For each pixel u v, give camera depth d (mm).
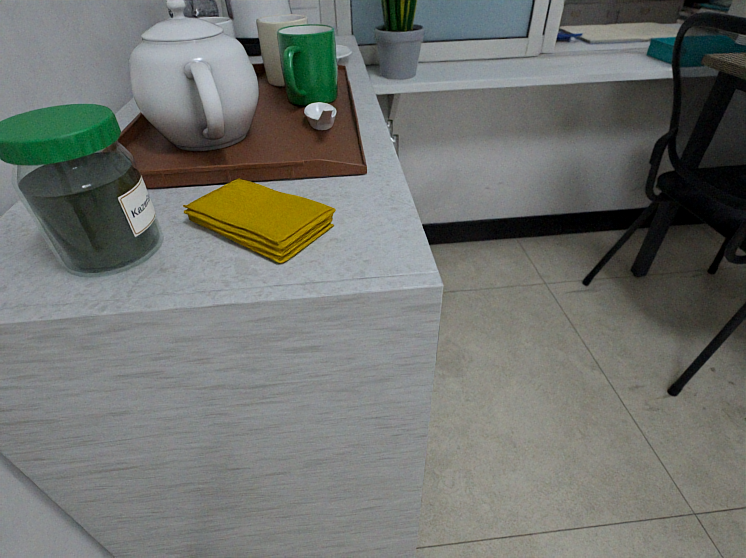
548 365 1281
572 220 1776
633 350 1318
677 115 1154
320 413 404
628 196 1744
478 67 1337
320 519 547
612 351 1317
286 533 562
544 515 956
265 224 356
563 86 1441
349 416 412
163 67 438
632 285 1554
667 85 1475
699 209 1116
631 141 1593
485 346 1345
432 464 1053
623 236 1418
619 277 1591
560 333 1380
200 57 443
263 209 382
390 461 473
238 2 884
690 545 903
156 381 353
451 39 1367
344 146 513
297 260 347
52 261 354
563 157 1605
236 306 311
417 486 517
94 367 336
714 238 1771
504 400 1190
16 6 481
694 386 1211
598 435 1102
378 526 578
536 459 1057
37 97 503
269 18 705
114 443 401
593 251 1721
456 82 1224
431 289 320
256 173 450
